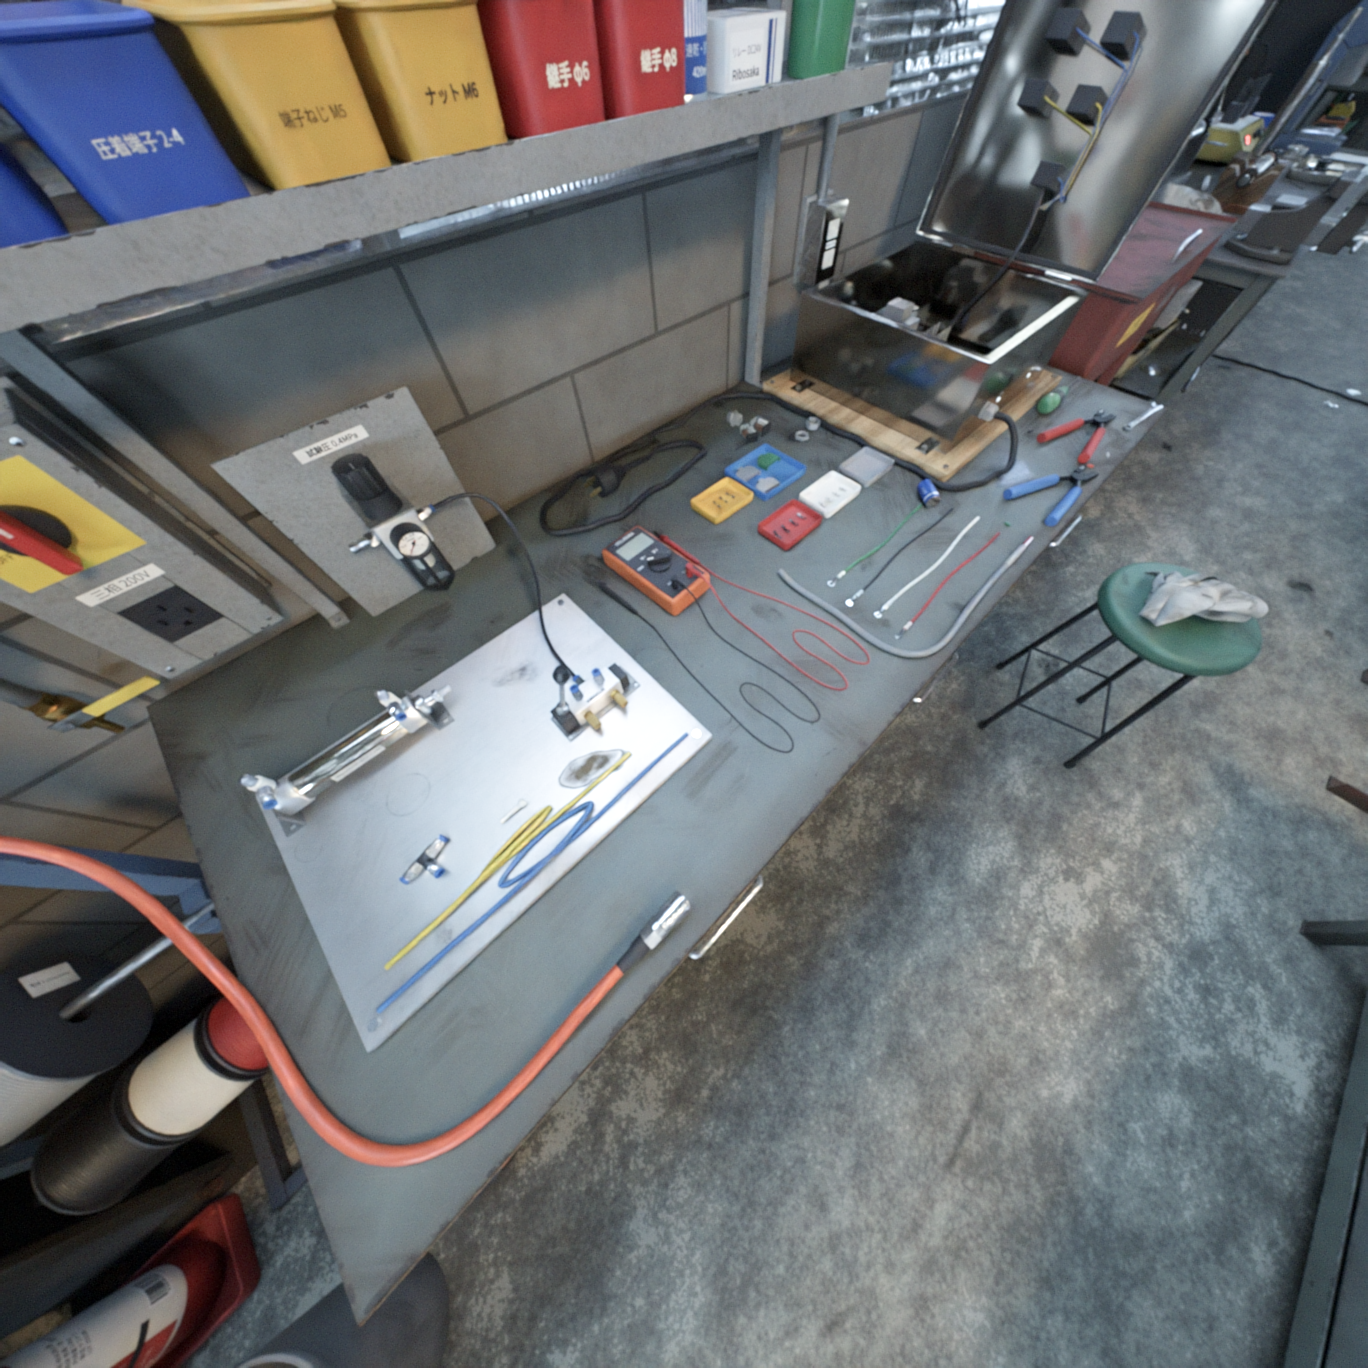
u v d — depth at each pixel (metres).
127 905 0.825
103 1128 0.698
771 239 0.847
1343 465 2.180
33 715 0.576
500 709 0.612
